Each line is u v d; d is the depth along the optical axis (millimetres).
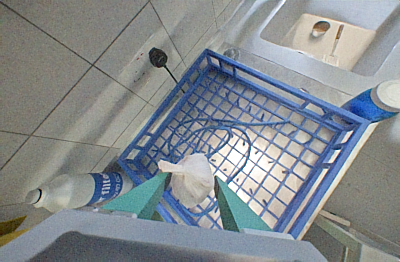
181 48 484
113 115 428
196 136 514
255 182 424
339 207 1043
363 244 343
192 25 465
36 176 359
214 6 491
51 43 253
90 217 55
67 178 348
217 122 508
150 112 538
